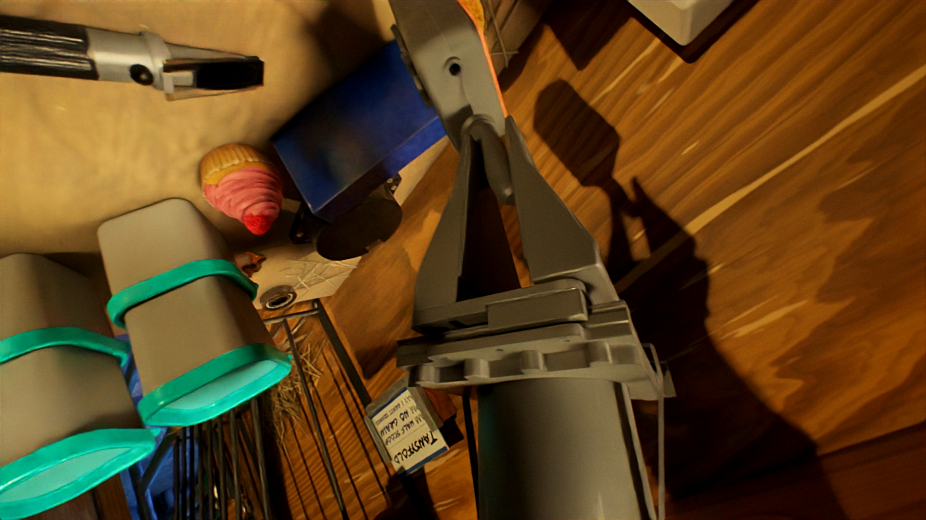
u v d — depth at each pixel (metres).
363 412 0.650
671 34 0.286
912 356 0.269
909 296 0.268
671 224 0.348
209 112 0.280
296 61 0.286
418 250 0.539
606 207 0.380
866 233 0.277
